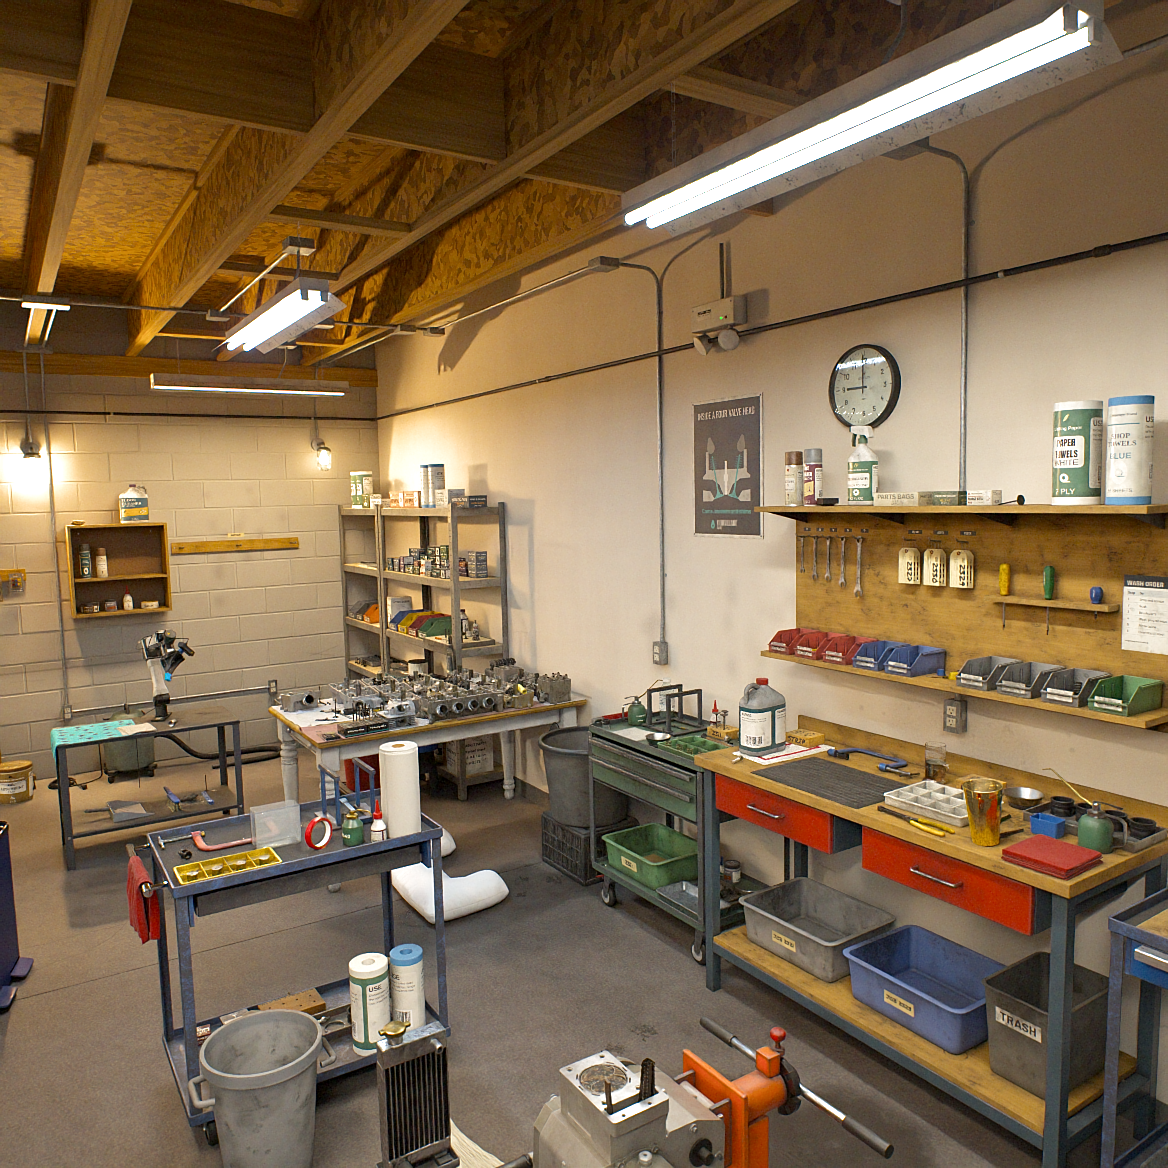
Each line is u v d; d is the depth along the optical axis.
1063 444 2.484
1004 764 2.940
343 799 2.879
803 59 2.686
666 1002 3.361
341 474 7.274
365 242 4.094
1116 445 2.374
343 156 3.861
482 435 5.865
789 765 3.193
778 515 3.712
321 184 4.197
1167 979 2.076
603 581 4.814
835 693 3.522
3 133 3.511
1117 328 2.552
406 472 6.969
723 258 3.860
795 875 3.659
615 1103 1.484
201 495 6.726
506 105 2.958
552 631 5.293
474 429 5.954
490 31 2.849
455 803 5.624
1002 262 2.826
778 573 3.735
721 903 3.675
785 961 3.203
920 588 3.108
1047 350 2.726
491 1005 3.368
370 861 2.818
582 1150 1.493
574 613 5.078
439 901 2.919
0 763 5.969
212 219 3.931
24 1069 3.028
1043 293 2.723
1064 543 2.675
